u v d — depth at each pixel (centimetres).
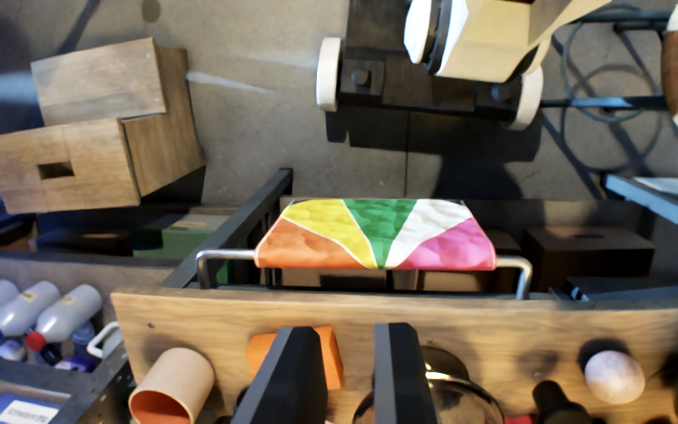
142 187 92.4
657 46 101.9
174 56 109.7
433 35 51.3
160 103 101.7
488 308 41.7
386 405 5.5
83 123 82.8
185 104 116.0
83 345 95.5
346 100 99.4
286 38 113.3
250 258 48.6
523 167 119.2
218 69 118.3
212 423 52.1
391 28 94.3
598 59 105.7
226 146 126.7
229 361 47.7
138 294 45.8
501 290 106.3
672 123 108.8
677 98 52.5
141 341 48.2
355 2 93.0
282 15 111.1
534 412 45.9
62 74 101.3
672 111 54.4
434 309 42.2
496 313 41.5
